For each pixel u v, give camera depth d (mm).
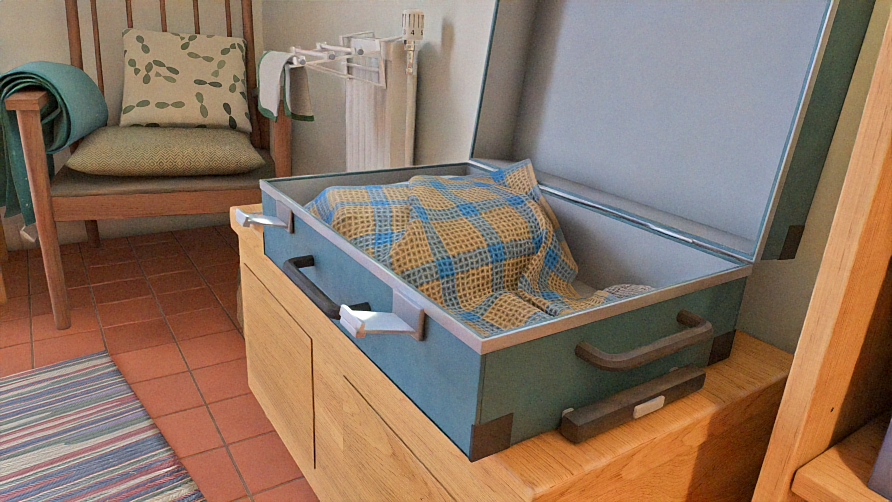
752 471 728
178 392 1346
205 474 1111
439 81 1348
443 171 1037
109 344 1519
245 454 1169
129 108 1767
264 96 1353
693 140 803
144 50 1844
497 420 503
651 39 850
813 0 673
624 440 549
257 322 1129
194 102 1830
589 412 538
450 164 1041
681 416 588
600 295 737
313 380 919
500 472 511
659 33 839
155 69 1828
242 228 1085
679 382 595
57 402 1273
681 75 814
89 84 1741
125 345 1519
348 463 838
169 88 1819
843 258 433
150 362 1453
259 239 1005
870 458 509
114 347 1507
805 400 472
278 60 1285
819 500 479
